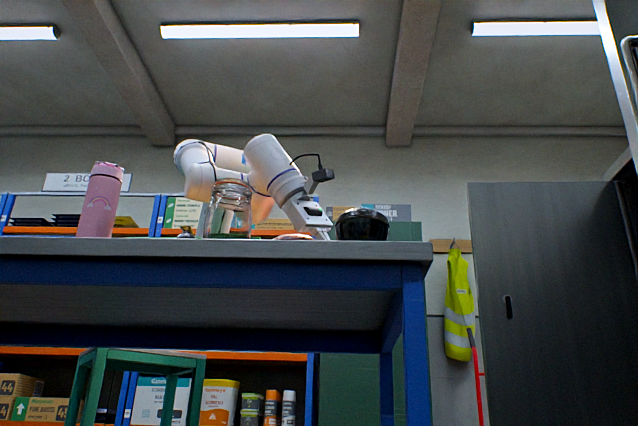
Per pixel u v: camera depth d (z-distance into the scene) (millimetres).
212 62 3526
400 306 1118
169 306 1443
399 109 3675
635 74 647
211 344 1711
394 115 3743
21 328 1763
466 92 3735
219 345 1709
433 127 4136
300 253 1042
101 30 3056
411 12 2855
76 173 3561
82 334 1745
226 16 3142
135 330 1742
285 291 1264
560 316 1418
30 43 3412
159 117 3878
